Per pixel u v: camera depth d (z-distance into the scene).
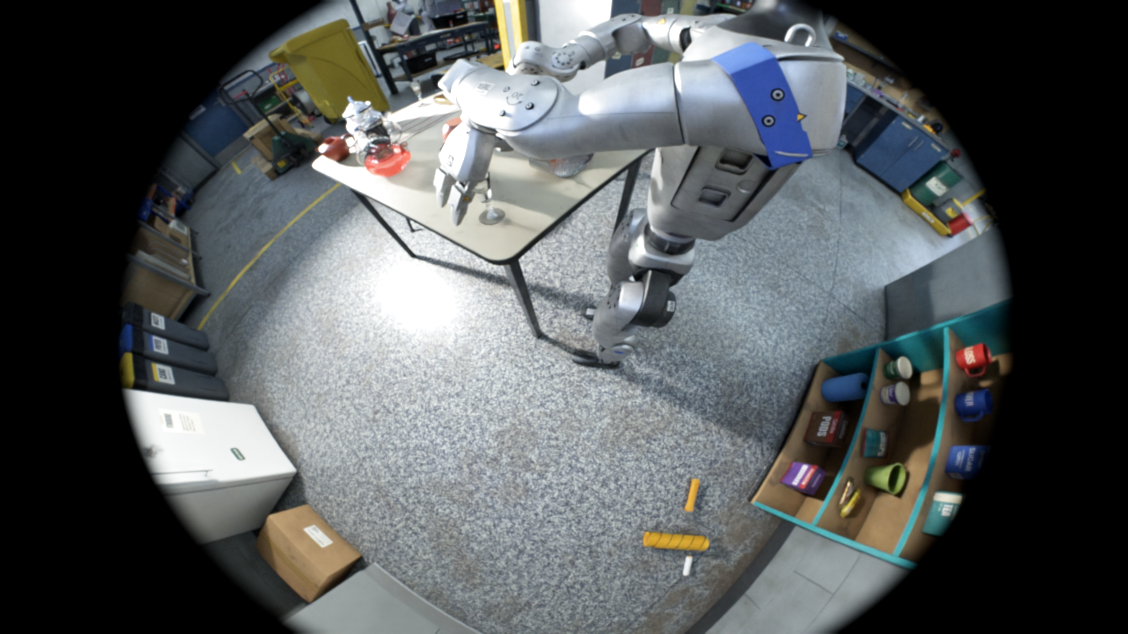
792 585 0.528
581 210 1.466
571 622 0.694
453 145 0.294
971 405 0.312
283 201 1.673
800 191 1.638
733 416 1.042
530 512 0.908
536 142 0.175
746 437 1.004
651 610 0.709
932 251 1.511
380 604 0.538
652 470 0.969
